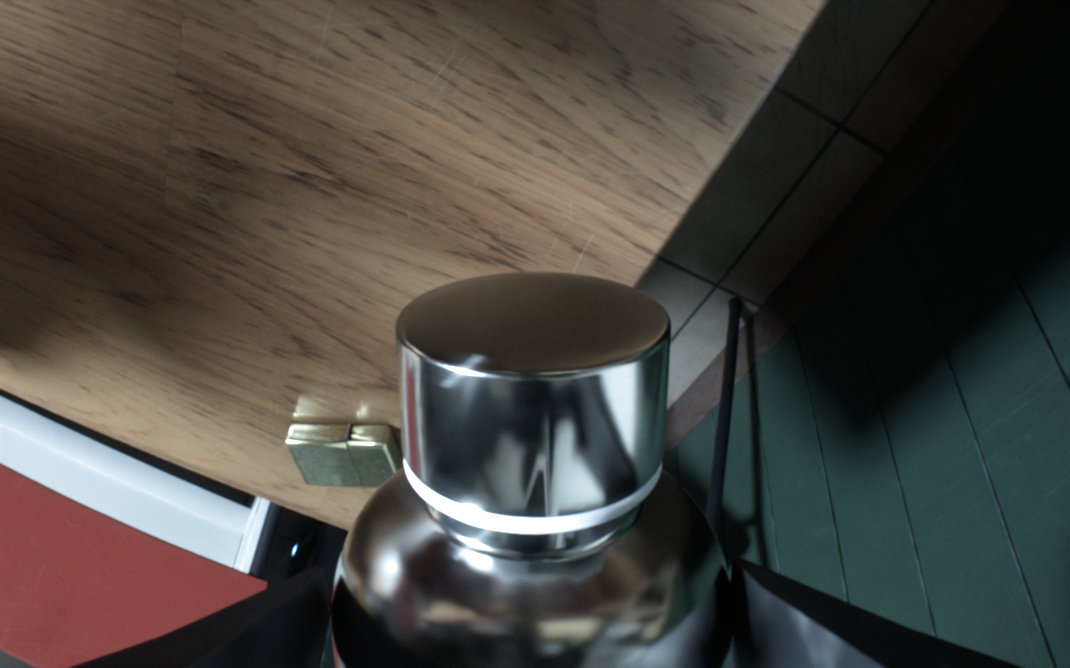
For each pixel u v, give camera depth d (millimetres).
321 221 296
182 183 296
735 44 215
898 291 917
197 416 405
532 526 100
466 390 99
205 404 396
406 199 280
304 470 394
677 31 217
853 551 857
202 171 290
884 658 71
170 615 755
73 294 357
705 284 1244
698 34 216
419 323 113
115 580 756
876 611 785
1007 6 824
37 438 1579
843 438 945
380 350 339
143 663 85
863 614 84
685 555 108
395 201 282
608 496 100
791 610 90
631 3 214
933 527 743
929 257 872
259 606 107
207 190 296
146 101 273
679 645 98
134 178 299
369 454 372
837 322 1031
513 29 228
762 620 100
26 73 274
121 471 1615
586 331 105
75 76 271
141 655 87
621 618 98
